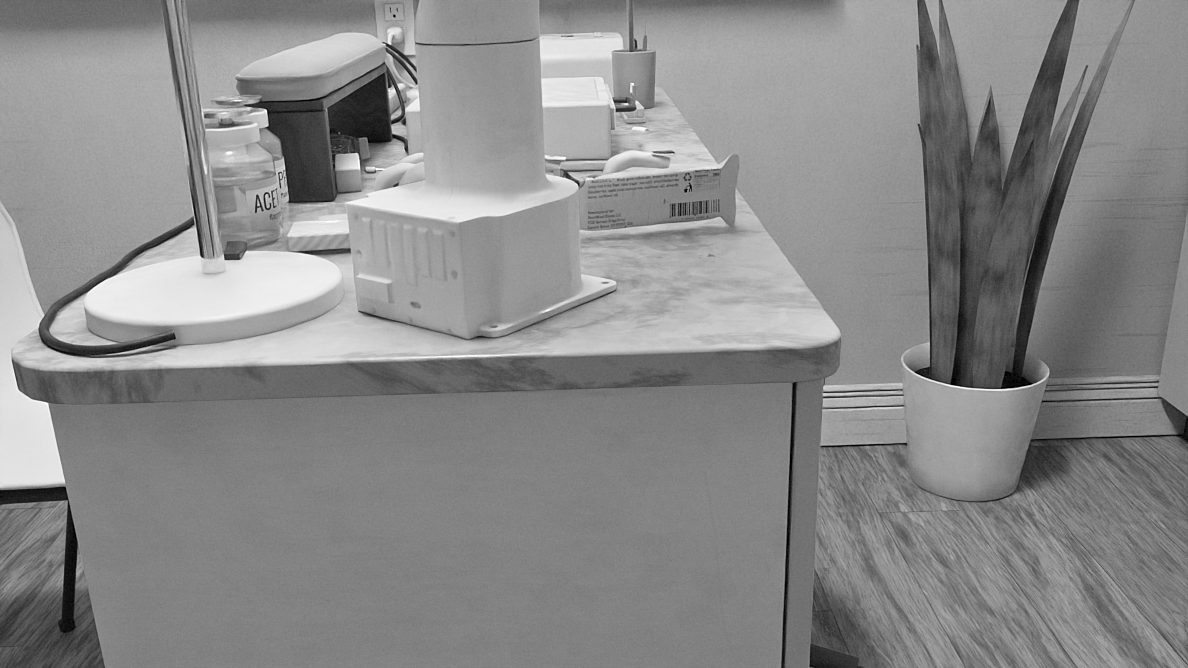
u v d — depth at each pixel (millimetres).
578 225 719
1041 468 2104
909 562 1796
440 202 683
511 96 666
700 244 859
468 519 692
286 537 695
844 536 1882
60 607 1743
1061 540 1848
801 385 665
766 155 2027
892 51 1965
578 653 728
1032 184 1733
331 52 1114
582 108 1146
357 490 684
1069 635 1593
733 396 664
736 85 1983
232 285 709
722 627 722
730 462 680
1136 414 2203
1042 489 2022
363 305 713
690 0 1930
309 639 721
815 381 664
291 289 710
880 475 2096
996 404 1885
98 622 715
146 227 2061
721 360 635
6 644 1651
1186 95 1998
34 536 1967
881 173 2042
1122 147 2030
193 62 688
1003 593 1702
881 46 1962
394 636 721
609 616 718
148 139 2004
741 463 680
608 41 1695
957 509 1960
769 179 2043
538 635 722
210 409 663
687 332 660
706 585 710
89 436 669
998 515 1935
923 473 2018
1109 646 1566
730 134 2013
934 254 1898
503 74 659
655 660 730
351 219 695
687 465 680
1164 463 2108
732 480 684
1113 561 1780
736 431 673
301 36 1944
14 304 1447
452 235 641
